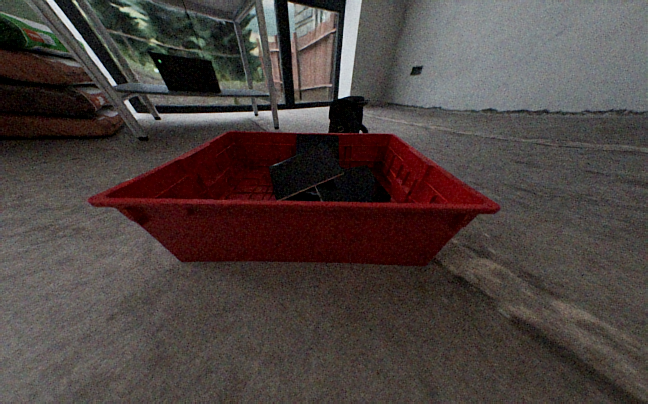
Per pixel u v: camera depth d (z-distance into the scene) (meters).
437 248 0.325
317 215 0.273
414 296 0.320
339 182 0.494
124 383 0.246
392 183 0.533
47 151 0.837
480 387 0.243
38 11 0.767
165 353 0.263
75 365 0.265
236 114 1.841
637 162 0.776
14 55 0.826
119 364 0.260
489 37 1.666
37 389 0.254
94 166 0.740
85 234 0.447
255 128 1.367
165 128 1.266
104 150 0.880
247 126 1.416
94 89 1.144
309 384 0.233
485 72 1.717
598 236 0.461
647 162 0.773
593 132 1.103
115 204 0.254
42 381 0.259
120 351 0.270
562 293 0.345
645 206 0.557
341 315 0.292
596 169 0.739
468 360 0.260
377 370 0.244
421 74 2.129
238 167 0.617
